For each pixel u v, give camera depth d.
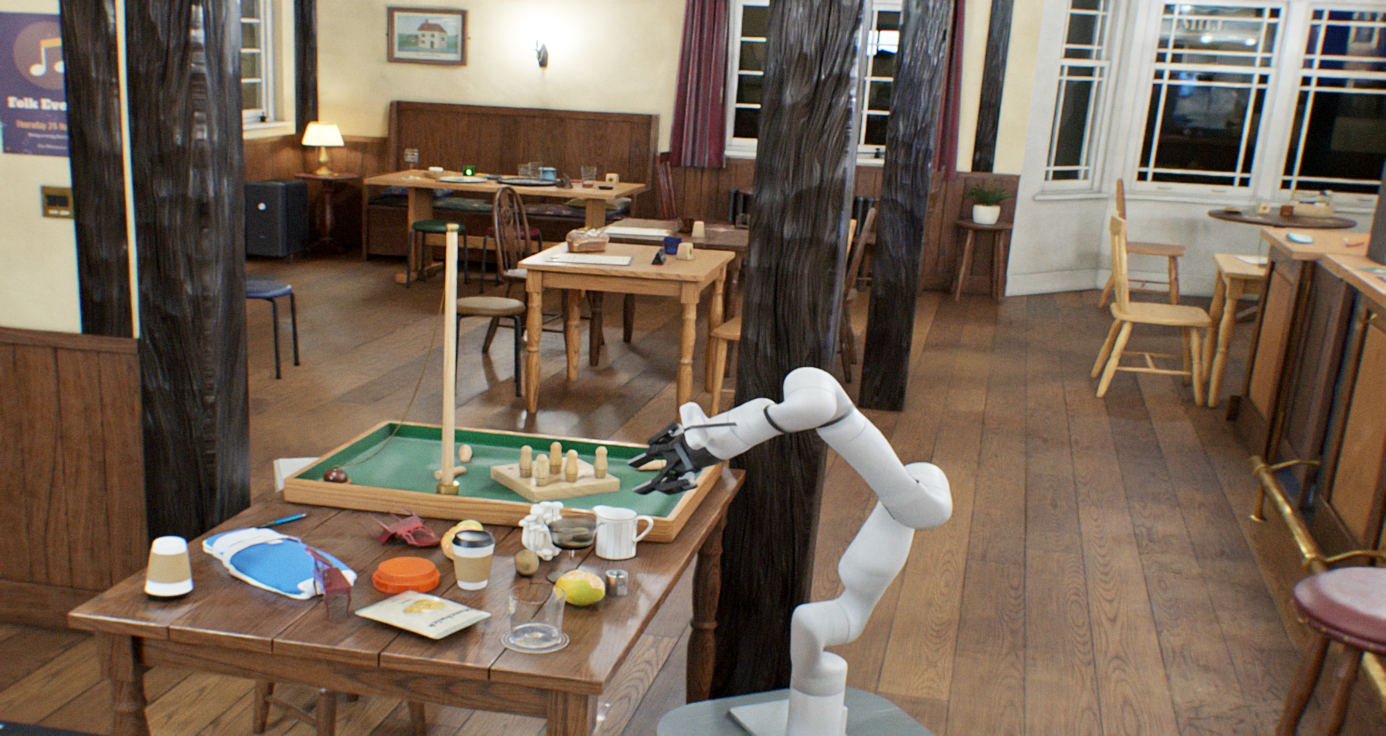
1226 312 6.286
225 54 3.161
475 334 7.289
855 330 7.825
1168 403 6.467
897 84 5.717
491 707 2.135
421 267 8.724
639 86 9.236
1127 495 5.072
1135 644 3.780
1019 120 8.826
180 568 2.242
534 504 2.639
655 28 9.110
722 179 9.302
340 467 2.914
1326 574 2.495
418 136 9.585
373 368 6.467
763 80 2.854
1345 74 8.967
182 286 3.223
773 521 3.103
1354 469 4.348
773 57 2.829
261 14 9.246
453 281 2.571
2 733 3.046
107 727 3.099
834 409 2.064
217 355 3.291
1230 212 8.710
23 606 3.578
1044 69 8.764
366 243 9.371
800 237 2.917
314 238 9.986
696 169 9.318
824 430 2.122
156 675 3.354
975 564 4.320
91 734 3.059
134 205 3.192
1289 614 4.035
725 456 2.149
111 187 3.197
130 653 2.217
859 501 4.873
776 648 3.190
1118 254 6.363
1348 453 4.443
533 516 2.496
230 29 3.167
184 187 3.155
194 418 3.312
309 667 2.179
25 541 3.534
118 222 3.217
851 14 2.776
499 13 9.283
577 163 9.418
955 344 7.567
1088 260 9.502
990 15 8.672
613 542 2.498
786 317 2.968
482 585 2.348
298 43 9.544
